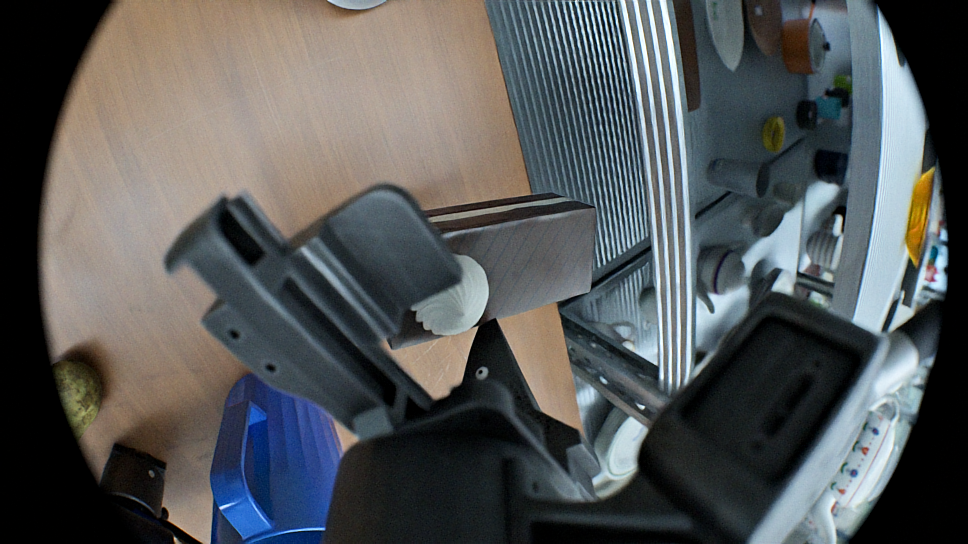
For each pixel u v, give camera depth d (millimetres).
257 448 210
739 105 844
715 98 787
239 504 146
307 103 270
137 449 254
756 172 717
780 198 1022
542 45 543
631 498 60
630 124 670
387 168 315
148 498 222
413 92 308
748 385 58
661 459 57
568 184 633
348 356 87
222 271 63
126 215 221
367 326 87
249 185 264
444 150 335
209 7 214
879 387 54
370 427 84
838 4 1139
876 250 230
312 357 75
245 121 251
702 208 856
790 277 1123
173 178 234
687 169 289
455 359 401
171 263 63
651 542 61
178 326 259
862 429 379
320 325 82
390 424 83
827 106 1065
